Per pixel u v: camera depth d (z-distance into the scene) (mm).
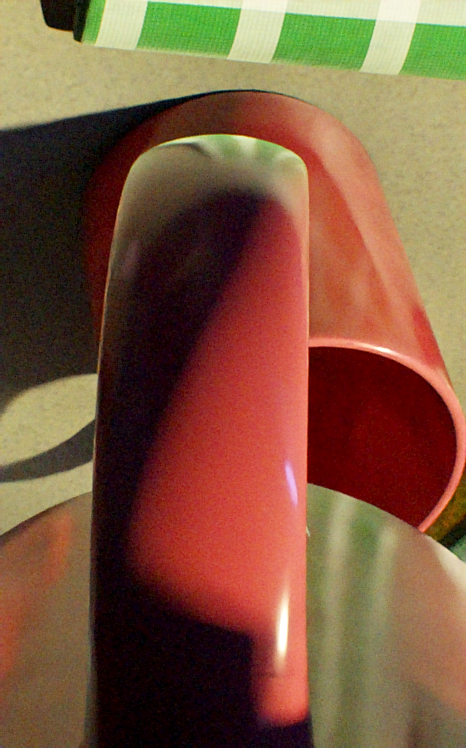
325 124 525
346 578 191
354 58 512
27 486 604
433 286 578
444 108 538
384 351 458
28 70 511
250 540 135
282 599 136
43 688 161
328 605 181
